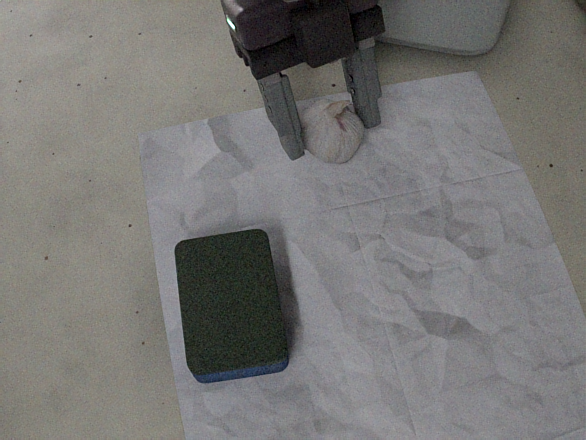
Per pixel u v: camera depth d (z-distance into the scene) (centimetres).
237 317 41.5
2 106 54.3
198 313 41.7
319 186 49.8
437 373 42.8
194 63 55.9
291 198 49.3
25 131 52.9
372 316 44.8
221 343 40.7
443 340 43.9
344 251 47.2
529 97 53.9
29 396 42.1
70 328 44.5
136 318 44.9
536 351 43.3
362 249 47.2
